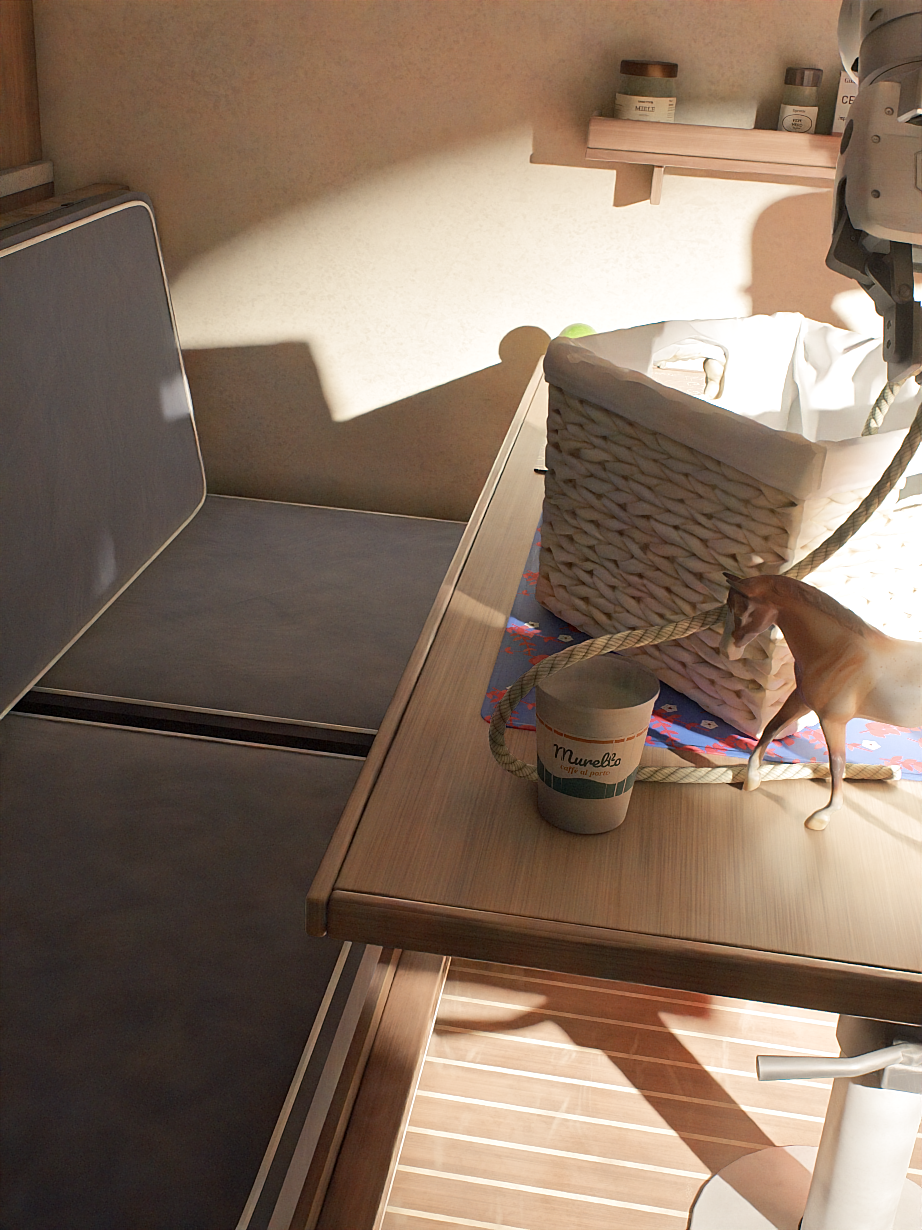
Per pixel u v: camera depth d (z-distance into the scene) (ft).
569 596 3.409
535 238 5.875
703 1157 5.048
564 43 5.550
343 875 2.487
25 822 3.982
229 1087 3.094
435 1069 5.365
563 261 5.897
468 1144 5.035
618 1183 4.915
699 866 2.579
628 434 3.103
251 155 5.913
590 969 2.391
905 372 2.693
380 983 3.818
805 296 5.806
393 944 2.433
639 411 3.022
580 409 3.201
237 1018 3.292
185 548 5.835
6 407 4.474
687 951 2.352
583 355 3.172
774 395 3.660
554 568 3.459
